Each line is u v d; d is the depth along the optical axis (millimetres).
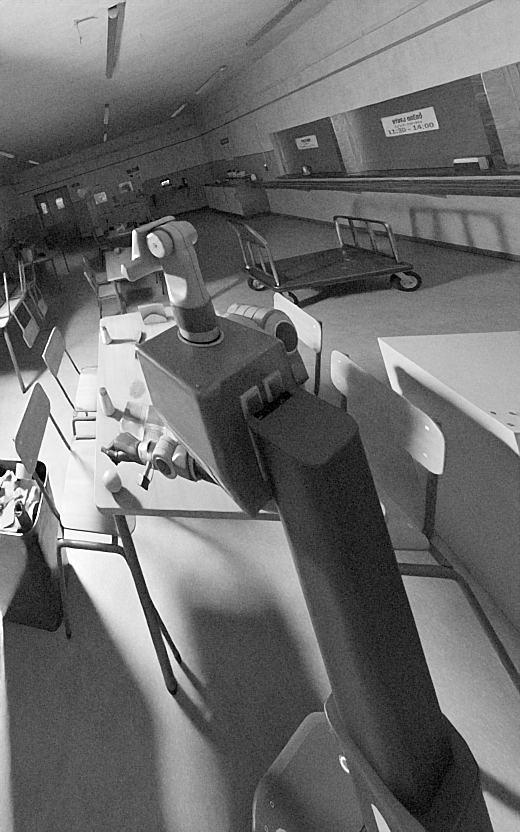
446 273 2363
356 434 327
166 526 1282
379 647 312
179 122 7979
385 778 330
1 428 2168
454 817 309
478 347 876
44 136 5286
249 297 2903
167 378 430
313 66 3566
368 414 922
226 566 1105
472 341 901
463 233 2543
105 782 777
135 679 920
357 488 321
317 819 575
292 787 609
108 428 1092
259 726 788
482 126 2326
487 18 2020
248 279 2979
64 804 765
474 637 819
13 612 1111
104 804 749
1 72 2380
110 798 754
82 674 960
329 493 308
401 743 313
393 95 2767
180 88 4823
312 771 619
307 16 3273
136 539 1269
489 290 2049
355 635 316
